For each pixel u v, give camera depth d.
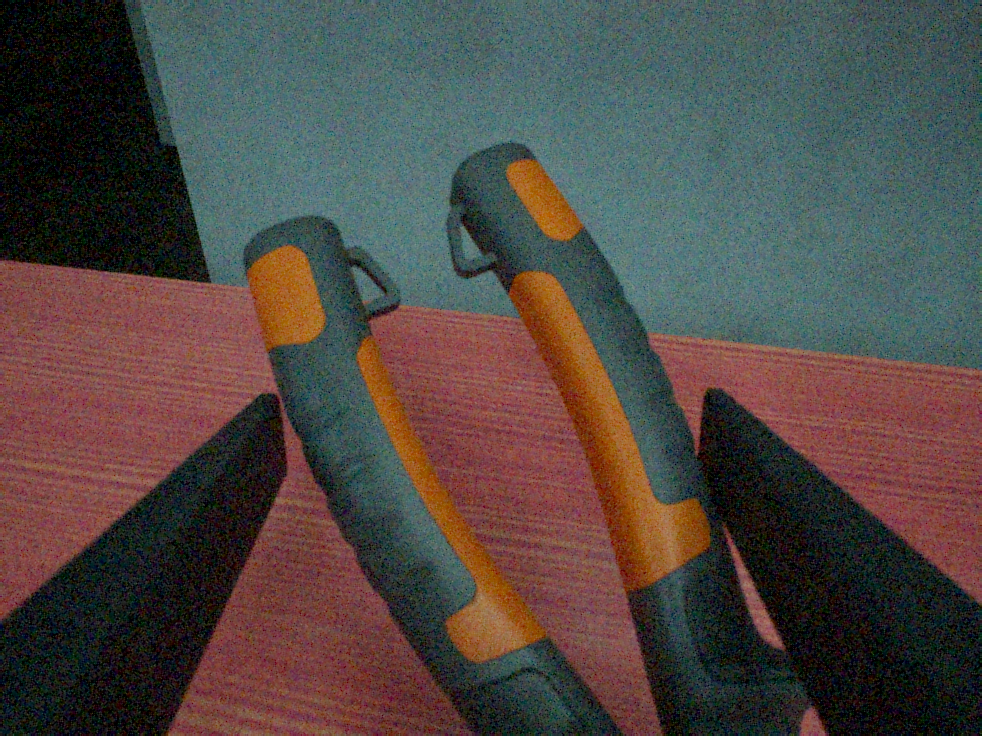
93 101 2.269
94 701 0.078
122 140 2.097
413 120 0.478
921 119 0.428
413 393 0.257
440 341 0.277
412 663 0.188
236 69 0.475
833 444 0.245
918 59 0.408
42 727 0.071
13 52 2.522
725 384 0.264
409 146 0.490
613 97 0.448
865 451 0.243
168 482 0.113
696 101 0.442
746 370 0.270
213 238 0.566
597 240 0.513
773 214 0.480
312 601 0.200
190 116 0.502
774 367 0.271
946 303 0.501
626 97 0.447
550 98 0.455
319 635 0.193
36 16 2.768
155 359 0.266
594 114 0.457
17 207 1.836
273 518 0.219
